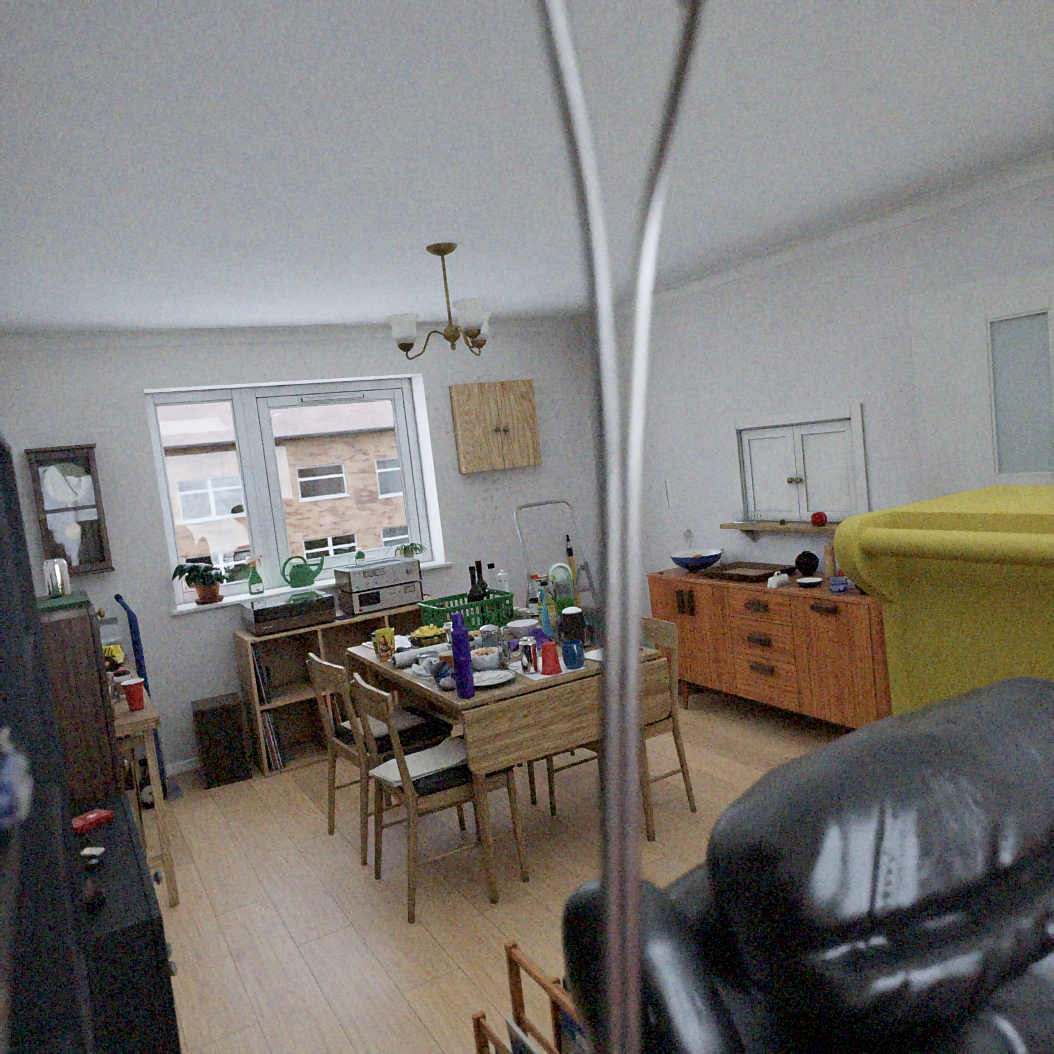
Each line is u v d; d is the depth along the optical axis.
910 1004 0.939
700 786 3.852
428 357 5.448
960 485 3.473
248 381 4.925
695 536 5.232
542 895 3.075
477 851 3.467
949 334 3.423
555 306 5.306
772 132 2.571
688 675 4.756
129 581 4.657
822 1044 1.150
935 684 2.224
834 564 4.155
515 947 2.035
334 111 2.065
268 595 4.979
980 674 2.109
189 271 3.447
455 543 5.571
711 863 1.073
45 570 2.817
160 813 3.326
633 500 0.487
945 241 3.592
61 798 1.560
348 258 3.511
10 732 0.808
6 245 2.859
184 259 3.258
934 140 2.846
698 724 4.657
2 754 0.599
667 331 5.189
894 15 1.909
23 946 0.819
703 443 5.050
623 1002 0.536
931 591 2.189
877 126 2.634
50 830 0.826
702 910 1.154
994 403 3.338
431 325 5.411
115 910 1.720
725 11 1.794
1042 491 2.261
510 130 2.310
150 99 1.904
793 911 0.963
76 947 1.579
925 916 0.992
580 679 3.224
